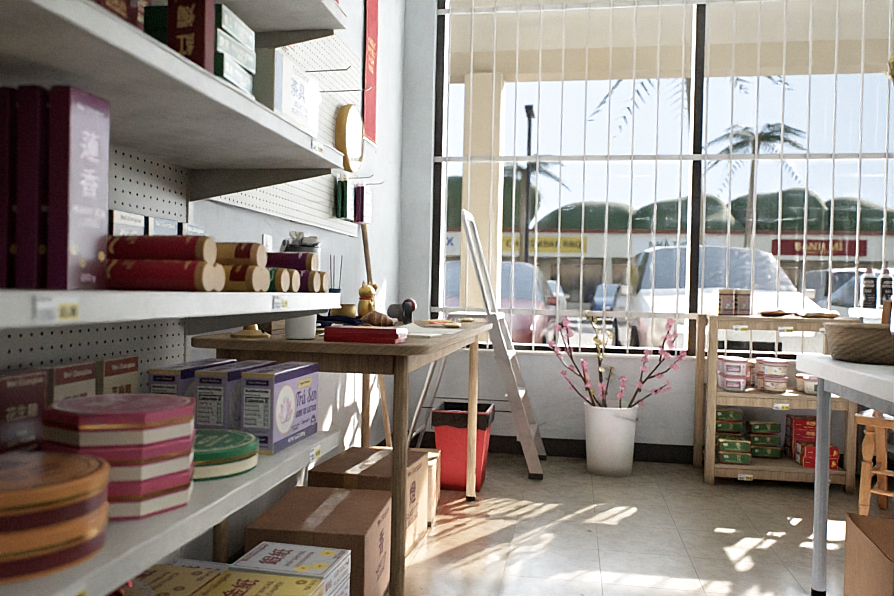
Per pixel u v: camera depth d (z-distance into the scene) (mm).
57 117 961
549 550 2581
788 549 2646
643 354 4049
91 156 1003
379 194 3740
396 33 4007
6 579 813
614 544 2658
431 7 4169
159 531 997
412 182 4196
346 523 1971
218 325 1770
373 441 3740
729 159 3950
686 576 2369
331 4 1613
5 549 809
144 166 1596
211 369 1518
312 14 1625
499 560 2474
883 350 1957
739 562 2505
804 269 3881
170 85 1034
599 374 3906
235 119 1236
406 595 2174
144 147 1506
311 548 1647
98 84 1037
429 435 4188
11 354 1231
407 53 4194
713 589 2269
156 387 1505
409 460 2586
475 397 3160
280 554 1606
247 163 1674
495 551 2559
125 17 1072
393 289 4077
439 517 2930
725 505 3187
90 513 892
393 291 4078
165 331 1694
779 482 3607
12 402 1140
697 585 2297
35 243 963
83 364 1303
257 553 1609
